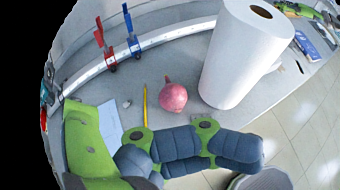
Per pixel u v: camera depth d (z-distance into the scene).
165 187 1.034
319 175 1.262
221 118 0.409
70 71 0.370
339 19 0.167
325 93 1.767
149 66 0.431
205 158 0.076
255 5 0.191
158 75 0.424
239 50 0.205
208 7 0.601
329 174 1.284
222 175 1.145
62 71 0.359
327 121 1.575
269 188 0.904
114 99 0.369
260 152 0.060
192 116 0.394
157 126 0.372
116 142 0.330
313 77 1.814
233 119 0.414
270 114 1.425
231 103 0.377
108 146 0.321
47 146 0.508
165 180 0.075
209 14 0.576
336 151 1.436
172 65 0.444
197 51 0.480
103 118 0.343
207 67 0.303
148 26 0.496
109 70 0.403
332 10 1.292
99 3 0.312
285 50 0.580
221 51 0.230
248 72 0.245
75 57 0.395
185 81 0.432
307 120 1.496
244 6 0.178
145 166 0.050
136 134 0.059
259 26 0.161
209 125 0.069
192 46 0.485
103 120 0.341
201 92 0.399
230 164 0.073
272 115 1.425
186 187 1.064
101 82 0.384
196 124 0.071
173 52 0.463
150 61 0.438
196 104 0.412
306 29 0.769
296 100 1.563
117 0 0.376
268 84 0.482
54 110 0.282
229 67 0.248
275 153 1.285
